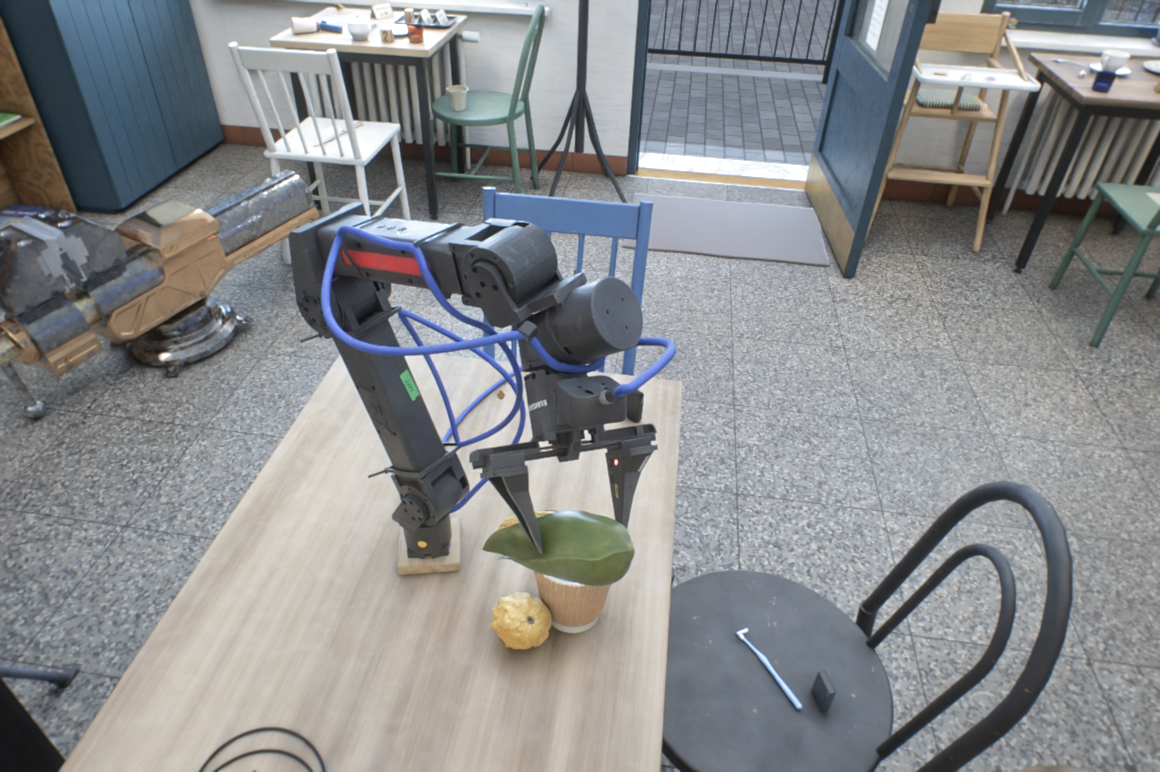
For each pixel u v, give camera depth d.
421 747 0.804
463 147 3.774
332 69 2.569
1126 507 2.150
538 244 0.653
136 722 0.816
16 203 3.402
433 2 3.521
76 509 2.039
